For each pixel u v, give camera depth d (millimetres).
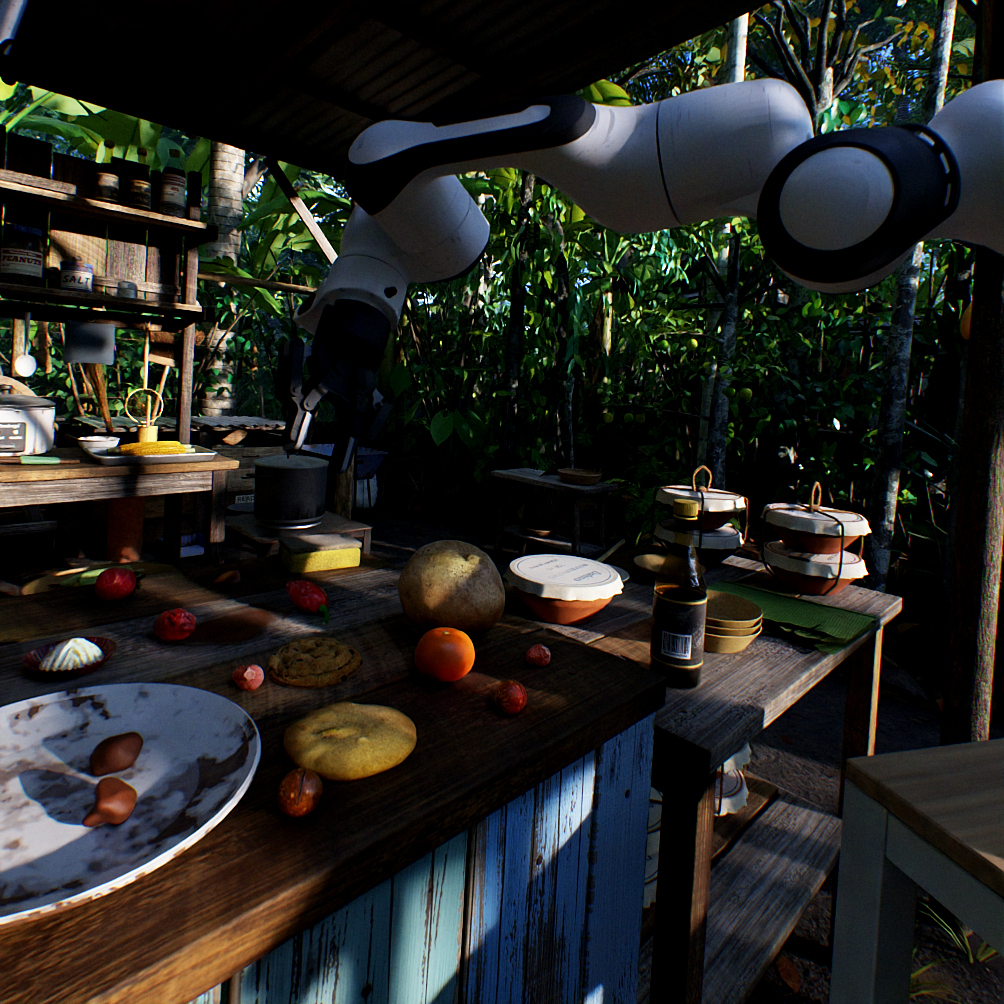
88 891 283
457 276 704
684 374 4156
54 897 292
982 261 1333
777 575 1256
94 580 2025
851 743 1233
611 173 540
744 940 946
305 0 1978
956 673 1340
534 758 444
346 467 622
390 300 677
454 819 392
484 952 426
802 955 1265
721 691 804
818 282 461
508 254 7065
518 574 1000
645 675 572
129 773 390
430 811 379
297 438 587
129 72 2397
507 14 2057
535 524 3901
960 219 442
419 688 525
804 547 1217
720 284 3589
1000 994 1204
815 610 1092
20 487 1741
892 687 2443
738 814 1230
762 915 994
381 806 379
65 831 339
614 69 2360
